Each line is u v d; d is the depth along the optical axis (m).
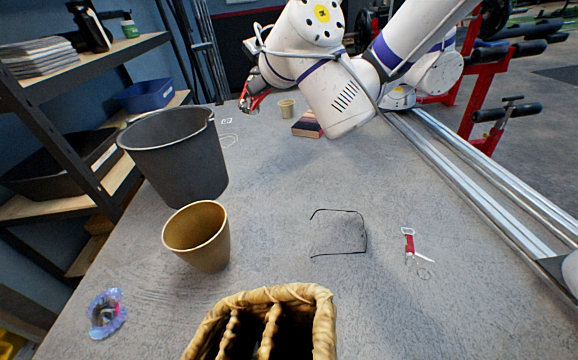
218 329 0.414
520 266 0.537
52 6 1.259
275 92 4.311
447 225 0.644
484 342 0.436
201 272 0.615
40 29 1.174
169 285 0.597
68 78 0.754
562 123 2.504
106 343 0.507
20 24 1.082
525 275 0.520
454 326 0.461
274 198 0.806
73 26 1.377
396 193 0.760
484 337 0.442
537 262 0.497
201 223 0.629
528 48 1.644
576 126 2.433
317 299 0.290
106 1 1.700
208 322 0.389
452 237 0.614
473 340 0.441
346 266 0.584
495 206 0.628
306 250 0.632
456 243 0.599
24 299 0.940
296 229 0.691
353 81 0.385
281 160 0.983
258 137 1.165
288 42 0.376
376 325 0.477
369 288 0.536
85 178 0.754
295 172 0.908
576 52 4.196
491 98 3.149
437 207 0.697
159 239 0.720
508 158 2.159
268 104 1.499
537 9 7.995
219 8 3.722
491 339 0.439
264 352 0.293
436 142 0.961
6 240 0.888
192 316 0.531
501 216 0.601
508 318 0.462
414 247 0.604
